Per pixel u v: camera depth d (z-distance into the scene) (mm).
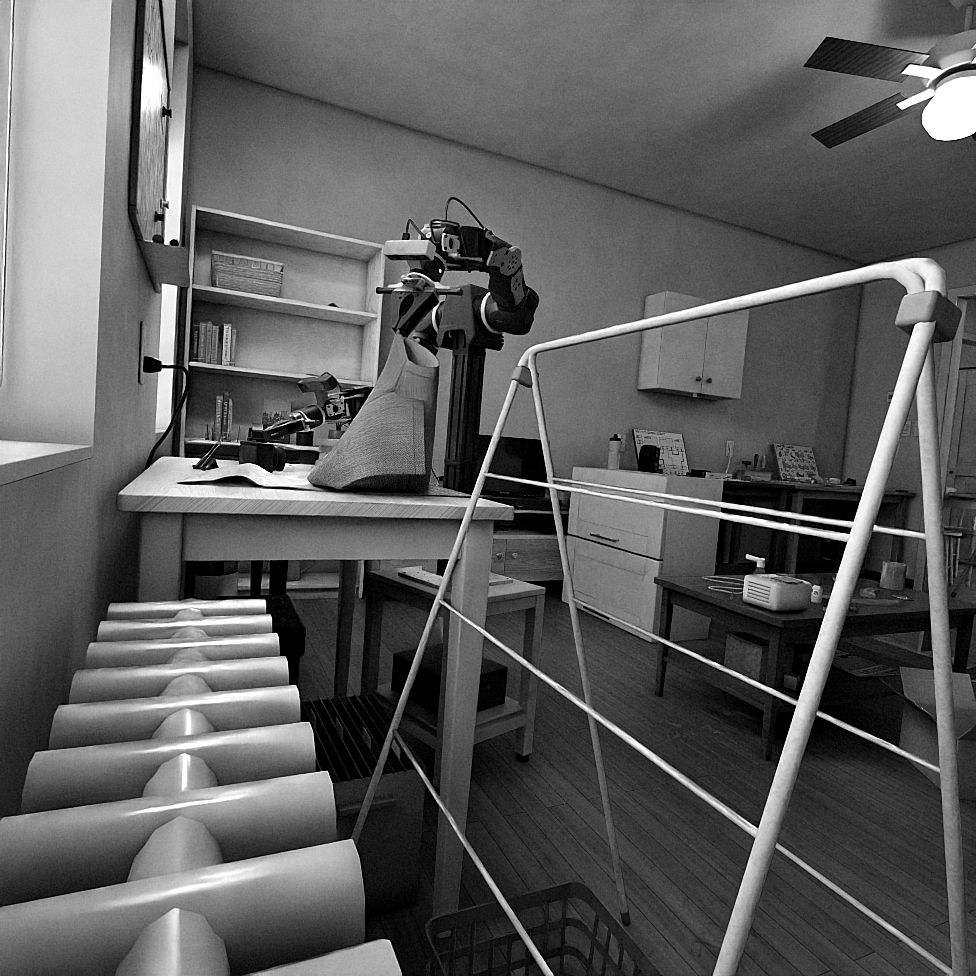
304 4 2526
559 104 3107
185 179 2775
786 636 1780
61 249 691
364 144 3368
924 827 1516
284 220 3234
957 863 513
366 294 3399
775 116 3063
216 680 488
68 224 692
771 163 3538
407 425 1033
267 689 462
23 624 459
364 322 3320
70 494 605
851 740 1980
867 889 1272
